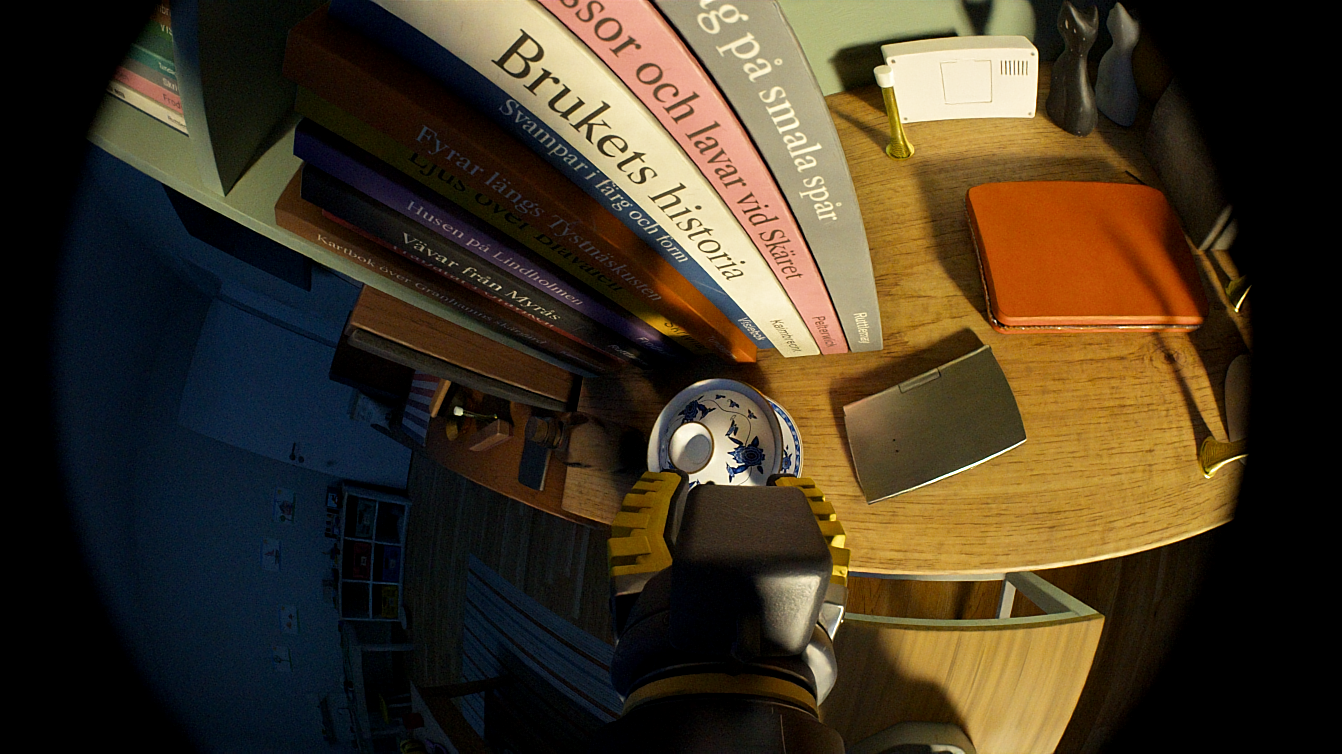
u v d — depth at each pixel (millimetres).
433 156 91
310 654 1407
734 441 169
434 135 82
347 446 2079
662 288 163
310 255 154
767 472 163
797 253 124
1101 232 83
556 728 870
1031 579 248
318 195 107
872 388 188
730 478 164
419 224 138
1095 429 86
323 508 1943
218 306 1272
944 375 155
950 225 175
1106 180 84
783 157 83
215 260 757
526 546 1294
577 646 971
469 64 62
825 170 83
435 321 294
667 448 193
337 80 55
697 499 58
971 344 153
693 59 61
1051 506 95
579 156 104
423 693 755
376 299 248
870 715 202
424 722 677
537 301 200
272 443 1578
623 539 99
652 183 103
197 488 1056
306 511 1816
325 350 2018
